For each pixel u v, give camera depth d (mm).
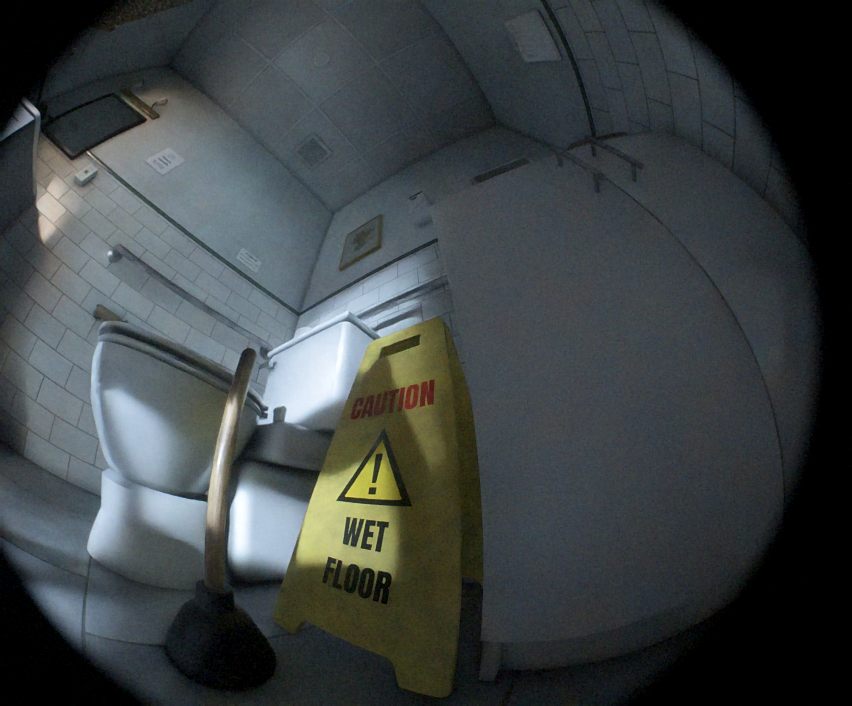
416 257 1056
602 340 192
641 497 104
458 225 414
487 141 1303
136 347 266
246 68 890
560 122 645
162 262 771
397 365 487
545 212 307
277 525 409
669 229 160
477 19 419
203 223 995
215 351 941
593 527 120
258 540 356
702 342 108
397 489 293
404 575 197
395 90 1236
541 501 162
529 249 298
